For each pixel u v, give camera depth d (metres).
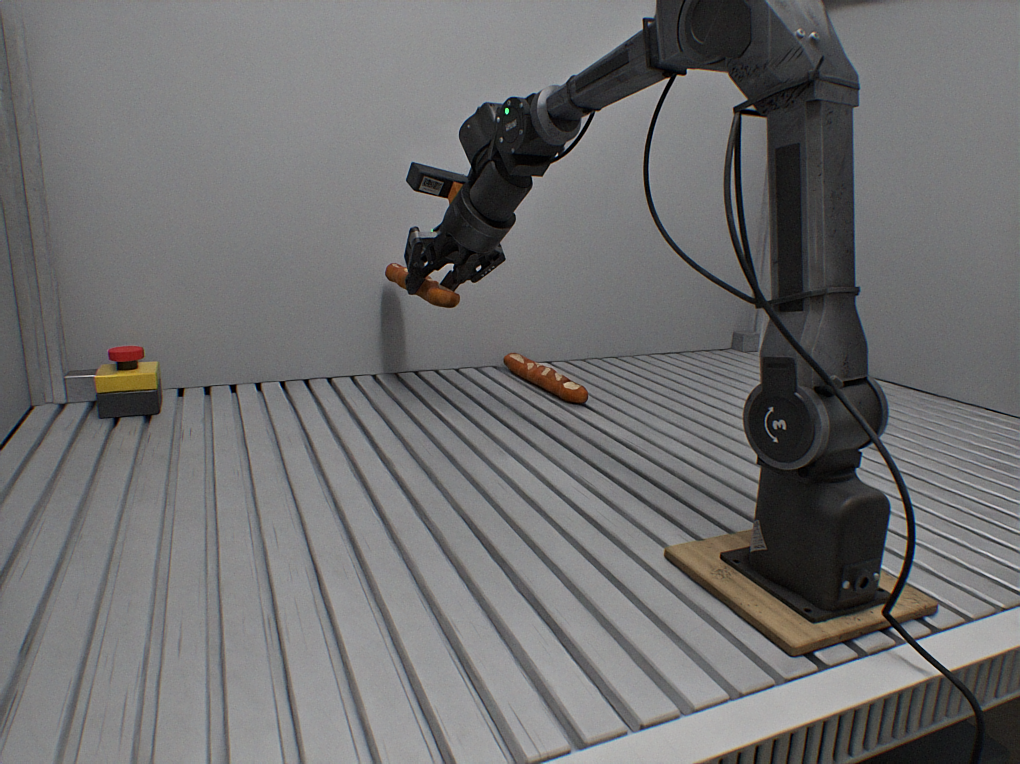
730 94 1.256
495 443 0.811
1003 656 0.464
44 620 0.473
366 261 1.063
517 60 1.085
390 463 0.744
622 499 0.667
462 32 1.042
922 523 0.634
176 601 0.479
